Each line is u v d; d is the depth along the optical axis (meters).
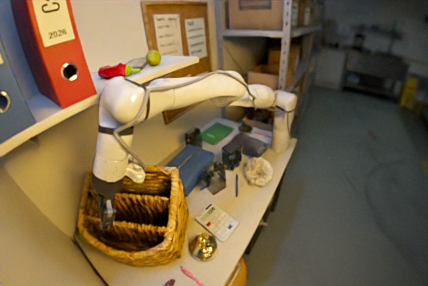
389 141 2.083
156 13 0.683
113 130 0.310
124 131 0.324
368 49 3.235
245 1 0.924
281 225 1.343
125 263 0.516
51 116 0.273
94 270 0.538
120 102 0.274
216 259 0.542
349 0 2.965
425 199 1.269
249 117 1.451
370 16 2.887
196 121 1.170
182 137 1.092
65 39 0.257
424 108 2.503
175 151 1.030
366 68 3.033
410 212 1.210
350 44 3.418
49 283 0.208
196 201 0.743
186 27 0.847
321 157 1.956
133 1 0.591
